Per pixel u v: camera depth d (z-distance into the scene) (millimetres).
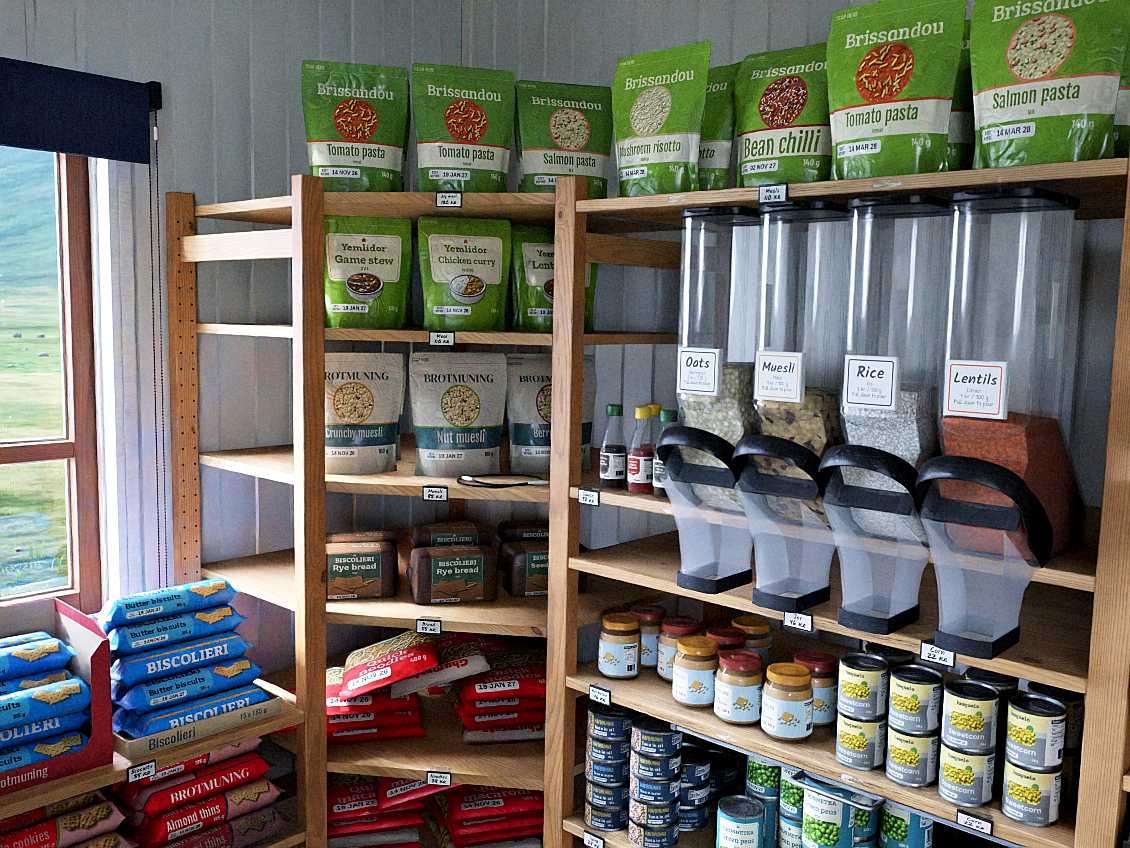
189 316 2033
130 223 1959
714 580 1390
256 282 2176
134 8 1935
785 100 1501
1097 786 1169
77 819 1585
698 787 1720
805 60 1510
